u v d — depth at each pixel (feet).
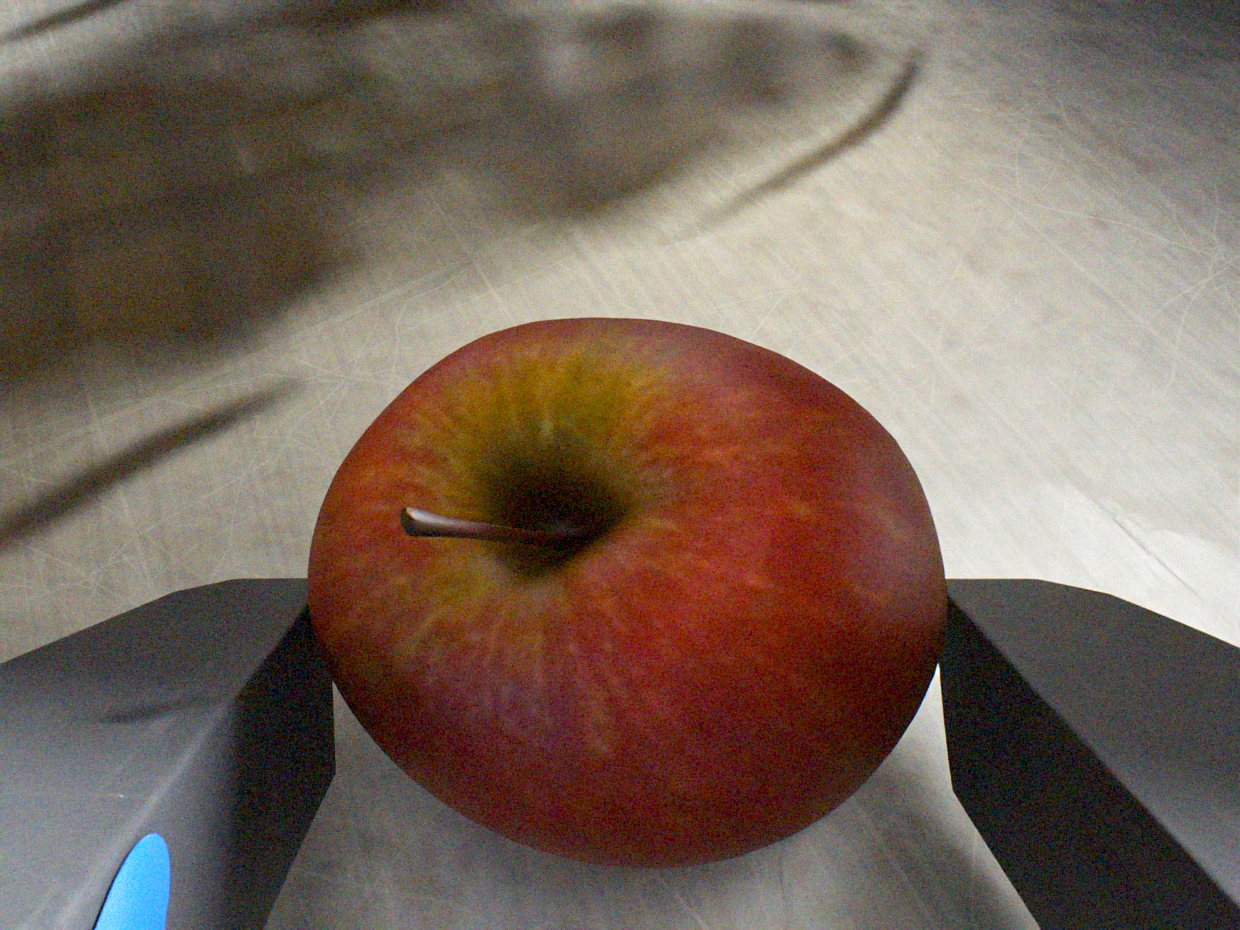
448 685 0.301
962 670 0.344
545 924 0.387
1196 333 0.549
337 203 0.671
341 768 0.430
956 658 0.350
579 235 0.636
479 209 0.656
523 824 0.300
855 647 0.292
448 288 0.614
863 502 0.318
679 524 0.306
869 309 0.579
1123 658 0.302
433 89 0.748
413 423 0.361
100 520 0.524
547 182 0.669
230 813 0.284
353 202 0.670
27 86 0.795
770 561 0.296
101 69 0.800
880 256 0.606
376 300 0.612
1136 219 0.609
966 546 0.477
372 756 0.432
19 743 0.269
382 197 0.675
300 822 0.342
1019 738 0.297
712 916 0.385
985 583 0.367
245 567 0.500
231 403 0.566
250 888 0.296
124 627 0.351
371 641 0.322
